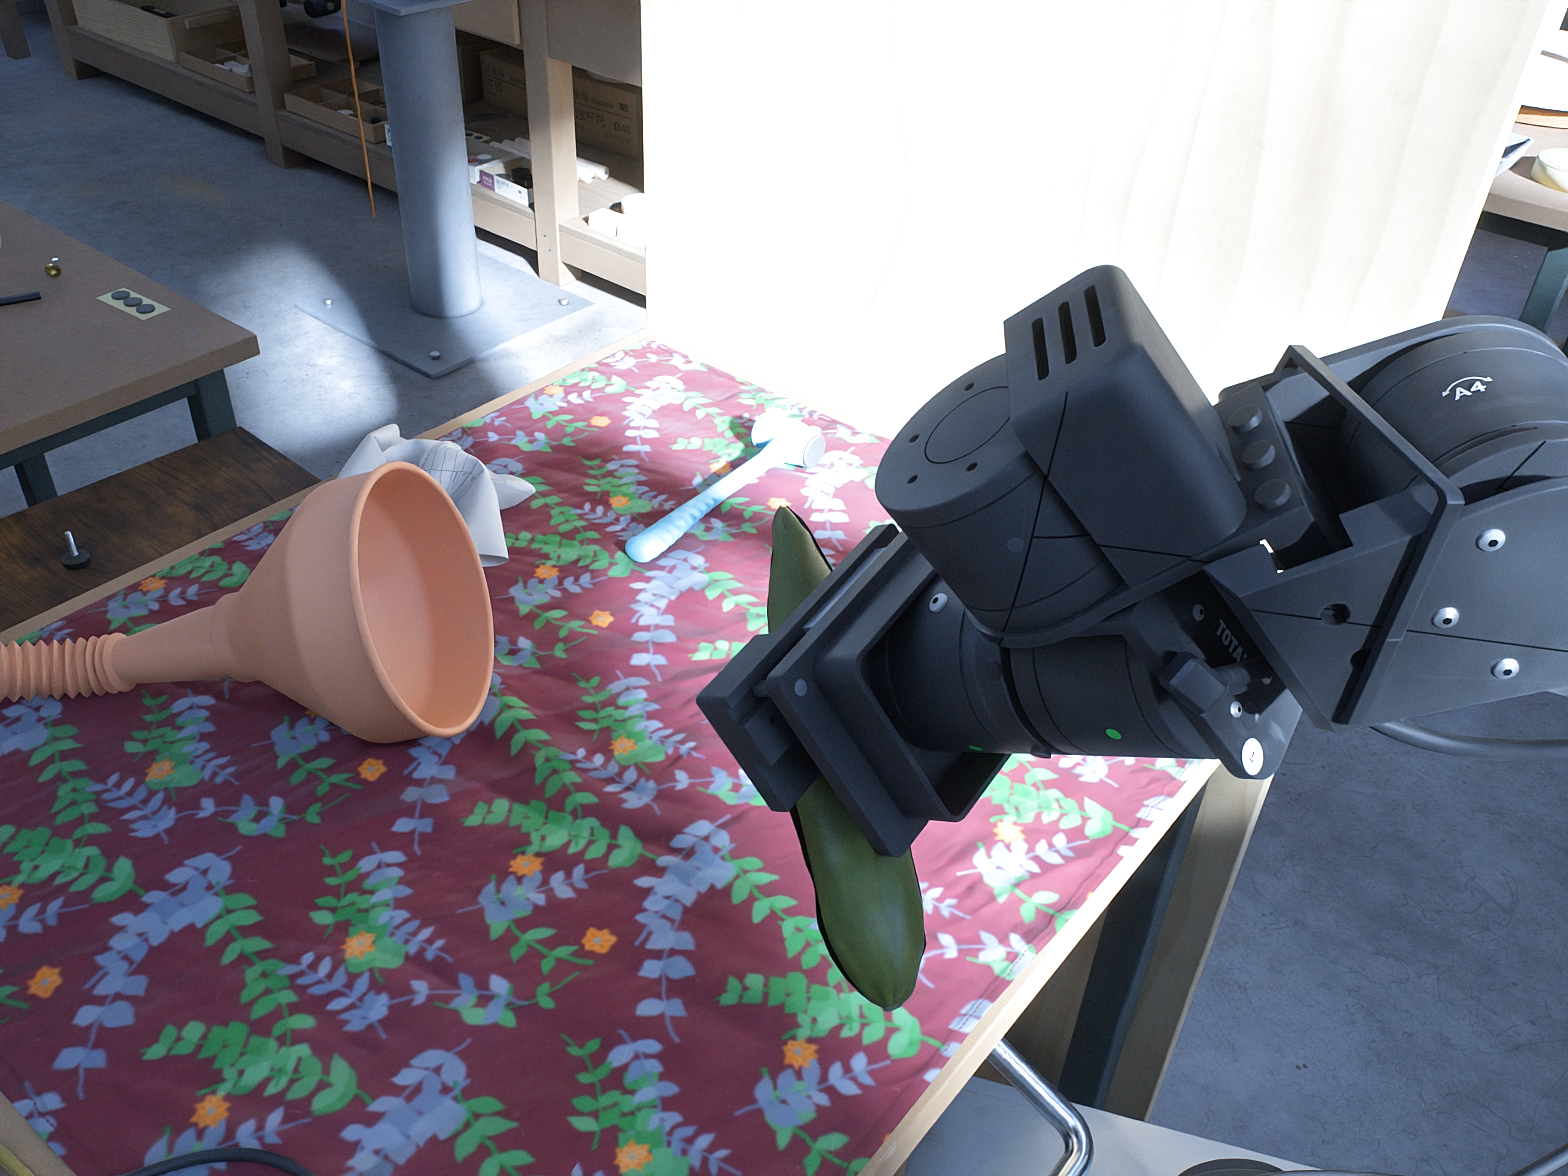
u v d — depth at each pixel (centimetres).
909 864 43.3
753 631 84.8
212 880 67.6
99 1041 60.3
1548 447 28.3
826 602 41.9
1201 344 85.5
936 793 39.4
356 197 343.3
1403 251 75.5
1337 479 35.8
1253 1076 153.4
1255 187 79.0
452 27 260.7
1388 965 166.5
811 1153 57.4
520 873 68.6
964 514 31.0
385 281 303.0
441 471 88.3
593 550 90.9
